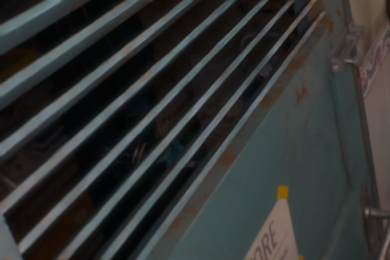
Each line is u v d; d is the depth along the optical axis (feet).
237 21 10.122
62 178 8.030
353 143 3.638
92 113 6.196
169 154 4.893
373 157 4.004
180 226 2.015
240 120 2.344
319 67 3.110
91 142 6.287
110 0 5.650
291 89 2.775
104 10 5.720
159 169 4.932
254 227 2.518
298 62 2.928
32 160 7.809
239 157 2.313
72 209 8.431
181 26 10.701
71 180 9.909
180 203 1.963
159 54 11.245
